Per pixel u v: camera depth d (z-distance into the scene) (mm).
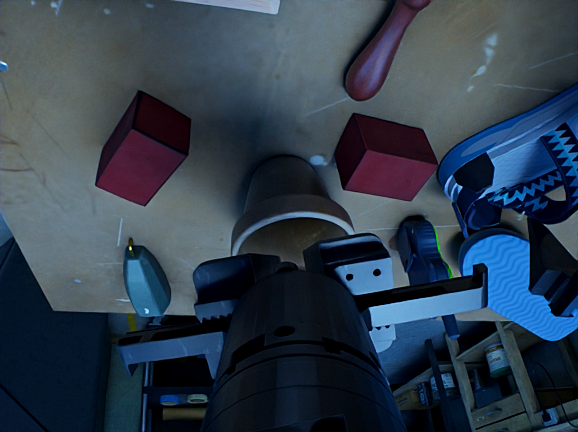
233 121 353
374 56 279
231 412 89
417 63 312
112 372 2503
